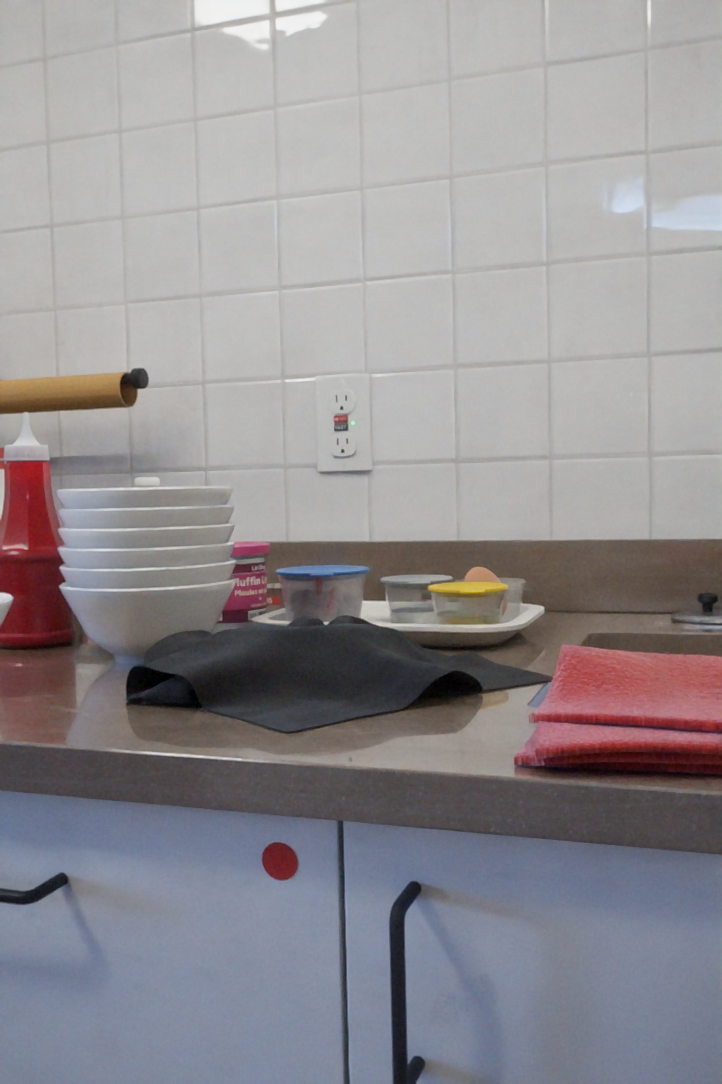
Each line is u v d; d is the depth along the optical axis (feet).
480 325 3.862
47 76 4.410
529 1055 1.759
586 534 3.778
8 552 3.127
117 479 4.412
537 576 3.780
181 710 2.222
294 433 4.132
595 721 1.759
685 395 3.638
